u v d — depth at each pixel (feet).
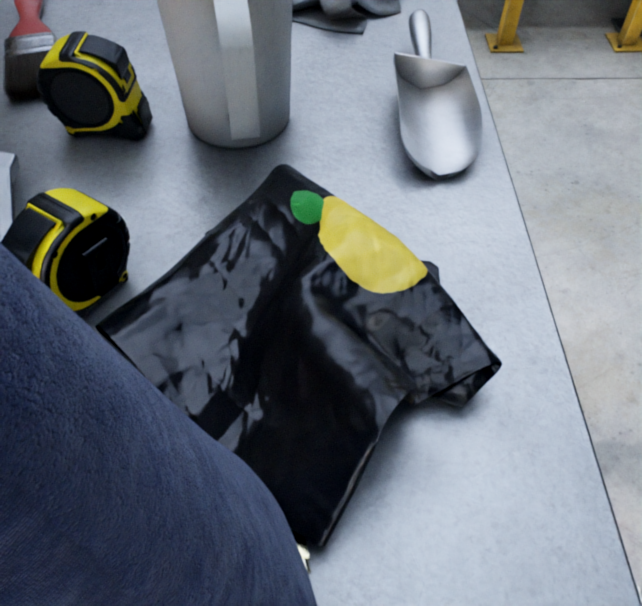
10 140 1.807
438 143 1.784
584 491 1.167
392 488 1.170
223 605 0.622
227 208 1.634
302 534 1.065
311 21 2.216
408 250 1.323
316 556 1.094
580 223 5.506
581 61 7.109
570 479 1.181
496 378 1.317
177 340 1.339
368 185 1.690
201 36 1.501
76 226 1.247
